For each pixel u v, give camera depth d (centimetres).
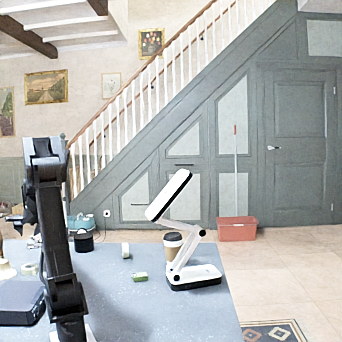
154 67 468.0
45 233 57.0
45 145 65.8
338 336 156.4
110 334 61.6
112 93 475.3
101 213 386.4
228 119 363.7
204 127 366.1
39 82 479.5
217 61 356.0
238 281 238.3
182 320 66.8
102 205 385.1
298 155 363.2
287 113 358.5
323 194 367.8
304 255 281.0
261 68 353.8
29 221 90.0
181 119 366.6
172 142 370.4
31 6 300.3
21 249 112.9
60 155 63.2
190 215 380.0
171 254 96.7
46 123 488.3
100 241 346.2
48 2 298.8
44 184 58.9
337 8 325.4
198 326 64.2
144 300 76.4
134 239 352.2
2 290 71.5
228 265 270.9
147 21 460.0
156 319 67.5
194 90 361.7
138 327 64.3
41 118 487.8
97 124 483.6
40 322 65.0
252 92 357.8
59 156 62.9
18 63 479.2
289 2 341.7
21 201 507.0
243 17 450.5
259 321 179.7
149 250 112.9
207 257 104.3
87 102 480.4
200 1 451.4
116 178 379.6
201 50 460.8
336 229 350.9
